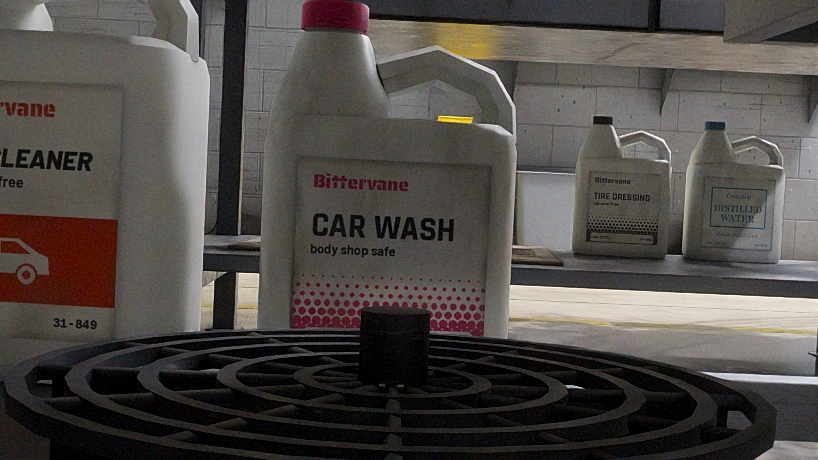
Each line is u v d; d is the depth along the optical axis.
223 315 2.535
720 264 2.334
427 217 0.701
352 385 0.395
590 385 0.435
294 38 5.916
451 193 0.702
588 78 5.948
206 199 5.946
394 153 0.697
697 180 2.427
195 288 0.737
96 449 0.307
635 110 5.960
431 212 0.701
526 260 2.087
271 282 0.702
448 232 0.703
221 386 0.384
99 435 0.306
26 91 0.664
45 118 0.664
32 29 0.708
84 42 0.663
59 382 0.402
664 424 0.358
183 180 0.699
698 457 0.312
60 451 0.403
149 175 0.670
